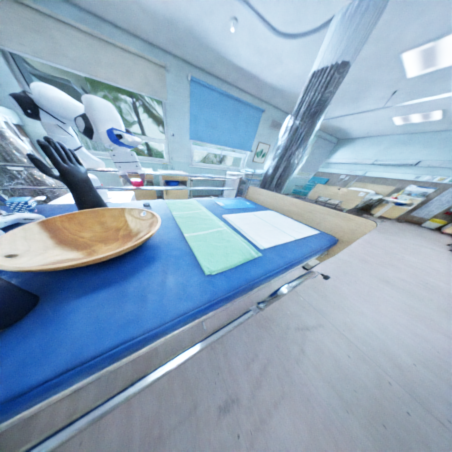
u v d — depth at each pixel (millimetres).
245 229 612
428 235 2435
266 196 1107
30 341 194
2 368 169
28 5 1025
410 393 546
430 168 2827
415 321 842
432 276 1299
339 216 687
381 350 676
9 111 1269
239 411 461
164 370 247
